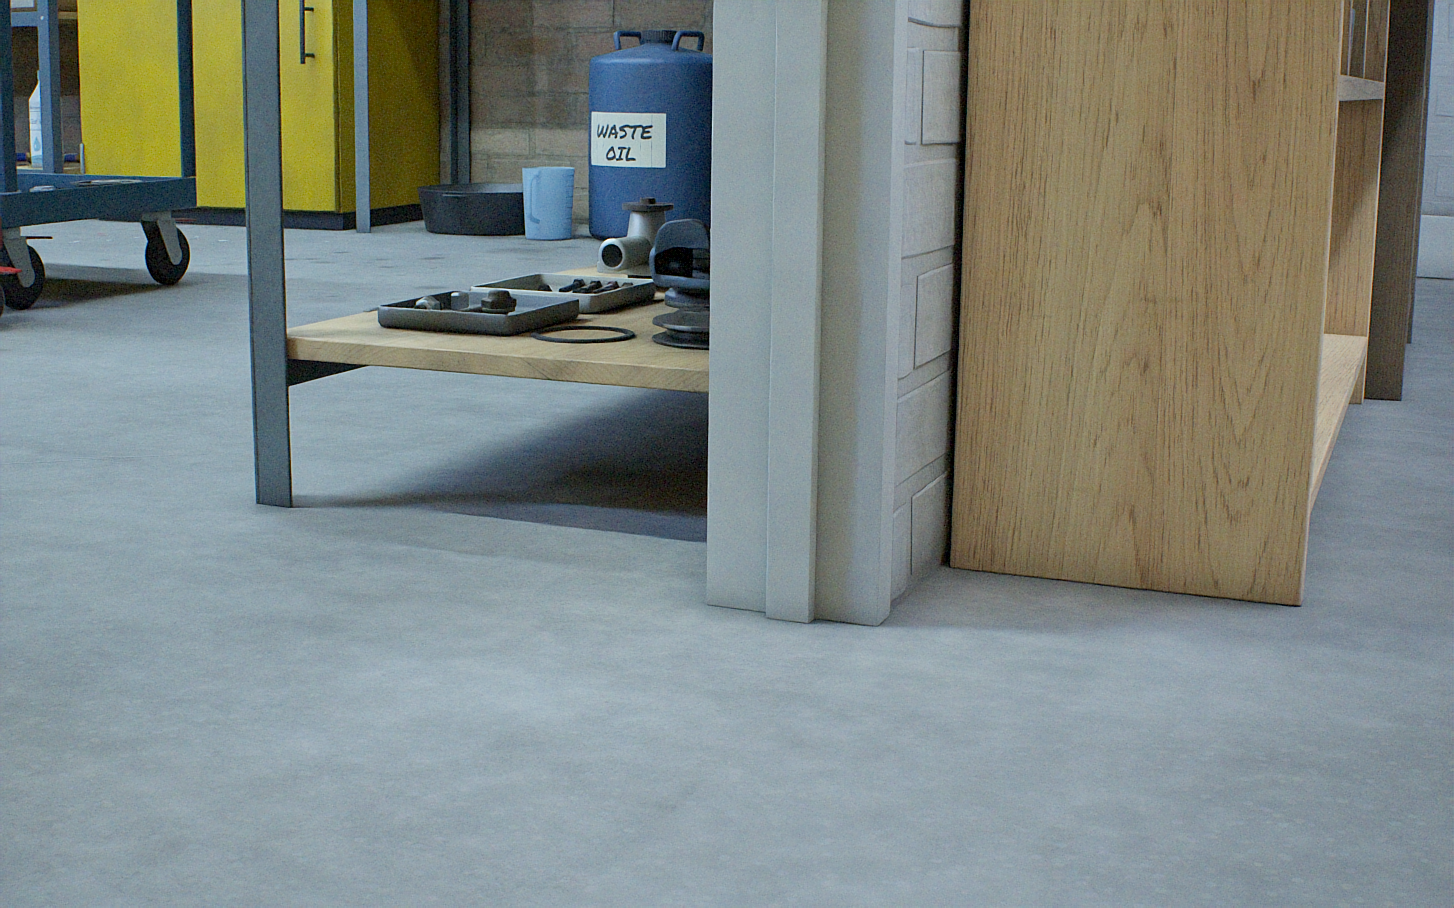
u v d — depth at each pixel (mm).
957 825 856
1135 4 1190
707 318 1407
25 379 2049
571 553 1337
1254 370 1203
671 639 1137
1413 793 893
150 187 2838
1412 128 1973
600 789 895
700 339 1406
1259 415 1207
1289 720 1000
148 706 996
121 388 1998
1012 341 1263
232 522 1411
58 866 789
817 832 847
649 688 1045
